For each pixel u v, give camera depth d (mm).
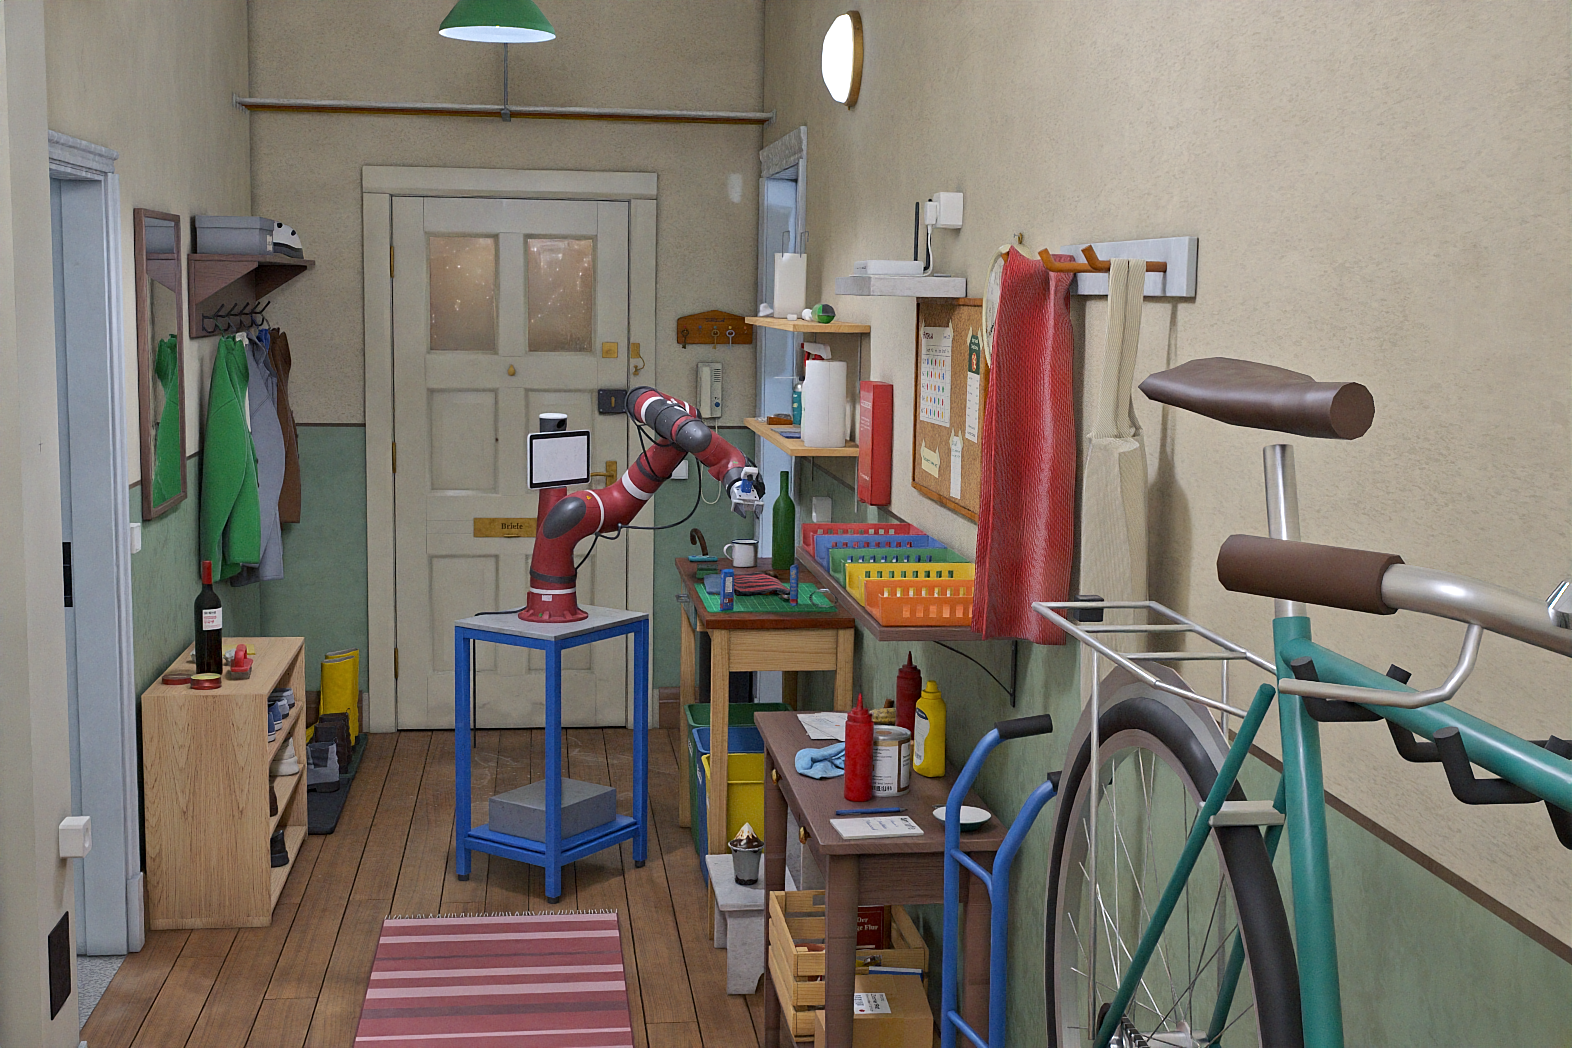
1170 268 2484
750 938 4598
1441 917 1772
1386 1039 1888
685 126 7092
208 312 5902
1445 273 1765
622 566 7287
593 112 6658
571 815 5402
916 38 4233
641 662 5522
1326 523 2032
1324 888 1419
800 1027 3830
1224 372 1549
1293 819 1435
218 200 6201
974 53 3671
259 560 5858
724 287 7193
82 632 4690
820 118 5674
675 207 7128
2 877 3577
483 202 7032
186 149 5637
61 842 3755
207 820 4981
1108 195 2809
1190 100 2455
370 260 6990
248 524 5830
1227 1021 2323
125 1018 4401
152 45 5141
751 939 4598
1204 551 2404
